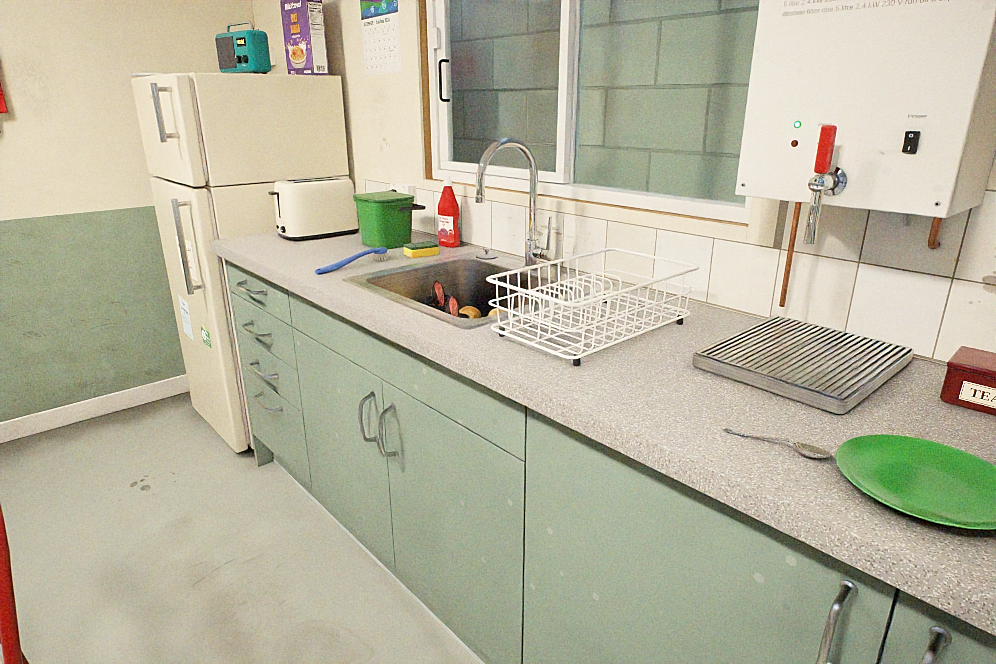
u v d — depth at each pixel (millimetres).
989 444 861
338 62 2421
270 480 2379
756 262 1342
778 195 1077
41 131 2475
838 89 970
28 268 2559
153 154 2382
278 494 2294
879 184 958
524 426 1139
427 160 2175
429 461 1431
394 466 1570
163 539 2060
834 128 937
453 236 2011
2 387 2604
